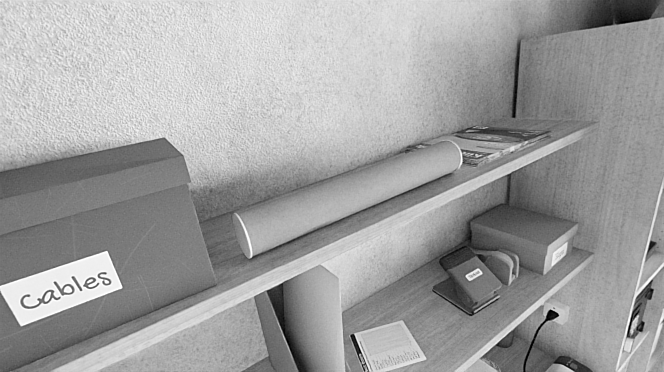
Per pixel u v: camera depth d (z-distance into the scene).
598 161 0.928
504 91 1.045
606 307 1.023
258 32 0.600
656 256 1.196
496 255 0.899
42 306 0.325
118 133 0.522
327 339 0.571
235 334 0.725
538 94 1.006
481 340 0.735
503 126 0.960
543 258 0.887
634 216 0.896
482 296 0.791
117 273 0.353
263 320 0.683
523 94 1.042
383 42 0.752
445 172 0.624
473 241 1.064
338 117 0.735
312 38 0.658
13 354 0.323
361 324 0.833
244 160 0.642
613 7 0.923
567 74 0.928
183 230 0.377
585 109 0.917
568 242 0.948
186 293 0.397
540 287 0.862
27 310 0.320
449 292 0.874
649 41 0.773
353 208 0.518
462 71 0.918
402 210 0.536
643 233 0.890
